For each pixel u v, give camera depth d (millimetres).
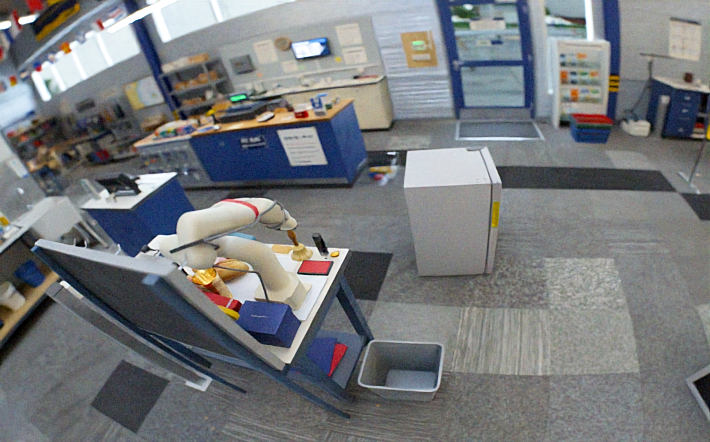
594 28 2967
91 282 736
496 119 4404
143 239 2119
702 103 3048
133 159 6192
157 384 1596
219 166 3502
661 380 1064
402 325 1817
